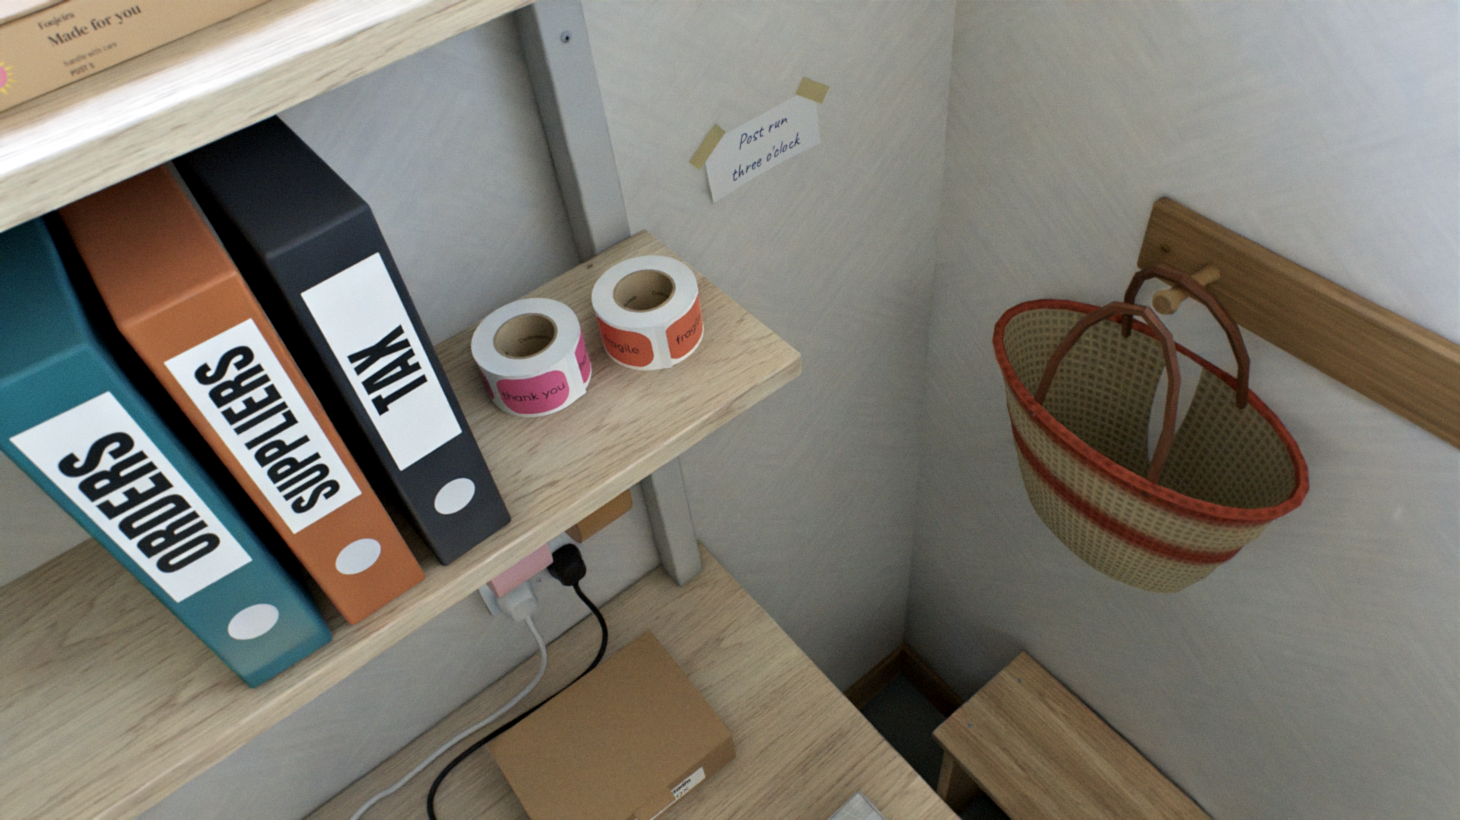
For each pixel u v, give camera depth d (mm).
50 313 400
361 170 666
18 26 361
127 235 432
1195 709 1259
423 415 519
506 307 688
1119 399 1062
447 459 548
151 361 408
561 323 672
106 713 554
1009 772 1418
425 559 604
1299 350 828
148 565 463
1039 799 1389
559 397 667
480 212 747
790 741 1033
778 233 986
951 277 1198
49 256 427
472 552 604
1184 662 1225
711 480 1165
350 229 432
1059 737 1444
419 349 493
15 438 391
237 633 522
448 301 775
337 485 508
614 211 770
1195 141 824
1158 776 1395
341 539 531
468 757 1054
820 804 988
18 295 410
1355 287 777
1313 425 879
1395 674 956
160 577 471
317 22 398
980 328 1205
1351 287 780
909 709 1964
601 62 739
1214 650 1164
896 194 1076
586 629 1143
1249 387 915
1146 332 976
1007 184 1034
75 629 594
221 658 526
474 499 580
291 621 541
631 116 786
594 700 1020
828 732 1036
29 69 370
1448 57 642
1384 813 1075
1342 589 953
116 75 384
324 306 444
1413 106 674
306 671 560
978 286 1165
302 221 426
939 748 1906
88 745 543
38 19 364
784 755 1024
